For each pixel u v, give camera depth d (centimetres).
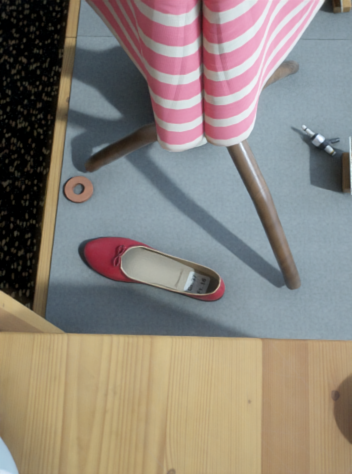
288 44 55.7
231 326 110.0
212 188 117.9
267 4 44.3
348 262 113.2
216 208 116.7
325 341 64.5
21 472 61.1
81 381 63.6
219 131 54.0
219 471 60.9
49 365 64.2
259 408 62.6
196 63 46.6
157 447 61.6
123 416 62.5
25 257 161.1
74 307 111.5
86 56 127.0
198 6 42.7
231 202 117.0
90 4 58.4
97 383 63.5
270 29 49.1
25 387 63.5
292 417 62.3
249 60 46.9
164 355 64.3
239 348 64.4
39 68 177.9
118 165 119.6
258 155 119.8
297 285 109.1
